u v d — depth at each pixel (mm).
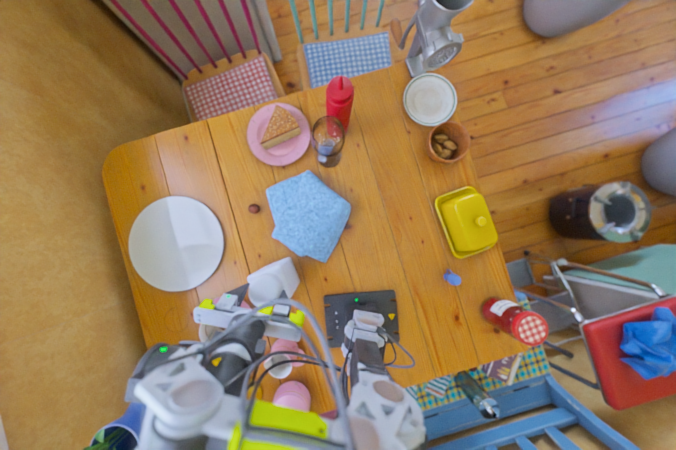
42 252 476
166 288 581
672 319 668
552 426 765
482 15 1379
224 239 595
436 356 584
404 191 599
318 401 581
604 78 1365
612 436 671
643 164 1329
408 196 598
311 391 582
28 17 586
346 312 542
